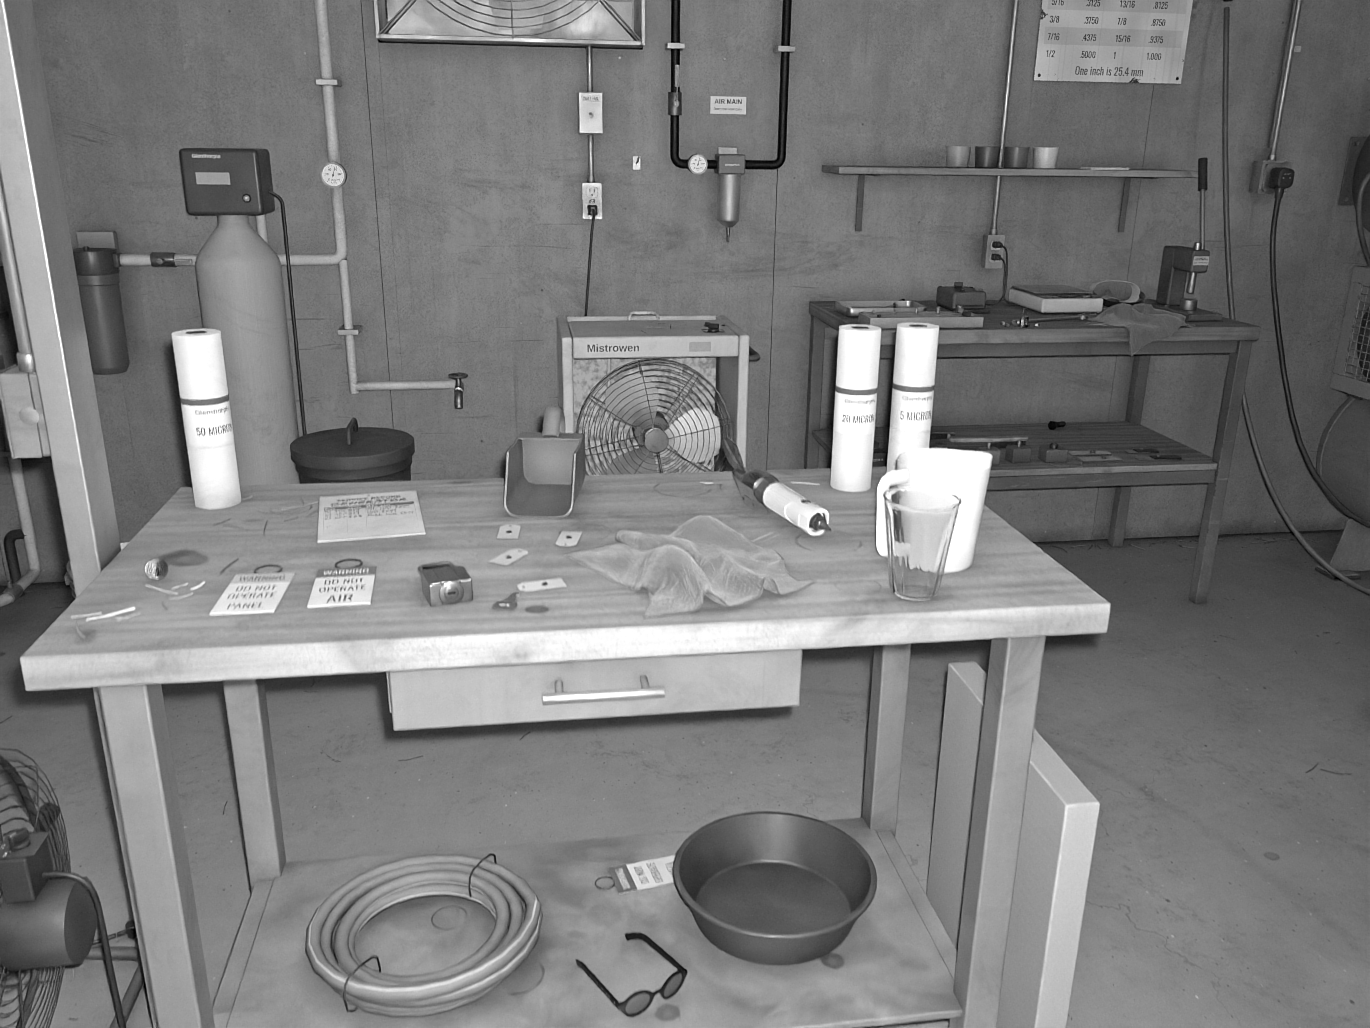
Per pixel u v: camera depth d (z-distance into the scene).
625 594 1.335
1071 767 2.619
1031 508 4.015
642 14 3.203
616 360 3.393
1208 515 3.478
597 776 2.553
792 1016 1.564
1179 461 3.440
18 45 1.216
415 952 1.676
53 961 1.561
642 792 2.494
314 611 1.274
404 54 3.234
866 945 1.704
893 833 2.001
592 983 1.620
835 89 3.446
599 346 3.061
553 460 1.730
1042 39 3.486
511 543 1.496
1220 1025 1.857
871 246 3.621
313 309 3.423
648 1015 1.562
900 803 2.467
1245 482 4.115
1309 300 3.918
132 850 1.295
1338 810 2.465
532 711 1.327
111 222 3.260
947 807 1.956
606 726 2.771
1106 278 3.777
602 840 1.949
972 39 3.460
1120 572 3.819
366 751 2.642
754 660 1.350
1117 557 3.957
